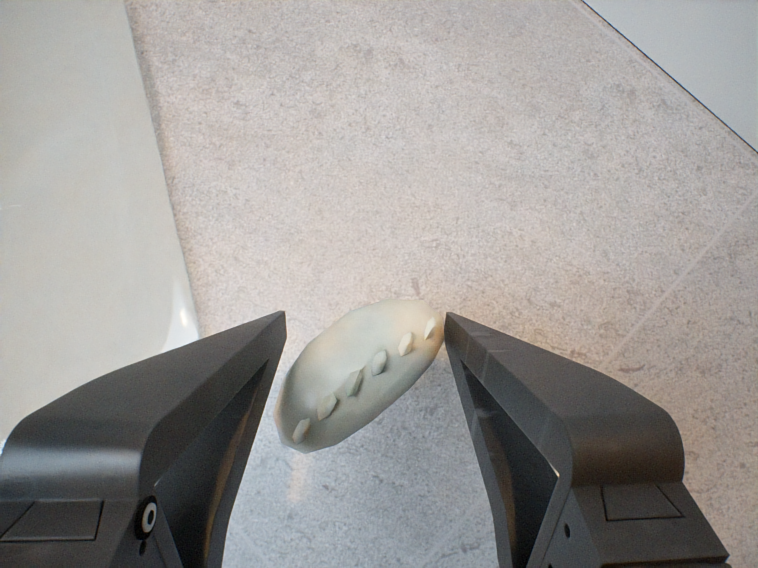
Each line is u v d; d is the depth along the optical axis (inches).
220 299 8.22
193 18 9.21
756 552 7.85
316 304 8.28
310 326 8.21
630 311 8.51
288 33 9.23
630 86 9.36
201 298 8.21
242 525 7.57
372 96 9.06
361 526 7.65
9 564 2.24
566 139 9.08
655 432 2.95
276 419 5.13
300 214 8.57
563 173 8.94
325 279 8.37
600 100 9.27
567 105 9.21
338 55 9.19
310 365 4.98
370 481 7.79
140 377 3.32
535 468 4.29
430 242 8.58
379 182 8.75
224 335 4.40
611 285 8.58
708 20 8.05
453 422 8.02
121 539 2.40
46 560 2.27
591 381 3.58
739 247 8.83
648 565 2.53
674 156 9.12
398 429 7.96
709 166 9.11
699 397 8.28
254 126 8.84
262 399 4.83
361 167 8.79
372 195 8.69
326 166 8.76
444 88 9.16
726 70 8.46
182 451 3.08
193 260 8.33
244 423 4.37
